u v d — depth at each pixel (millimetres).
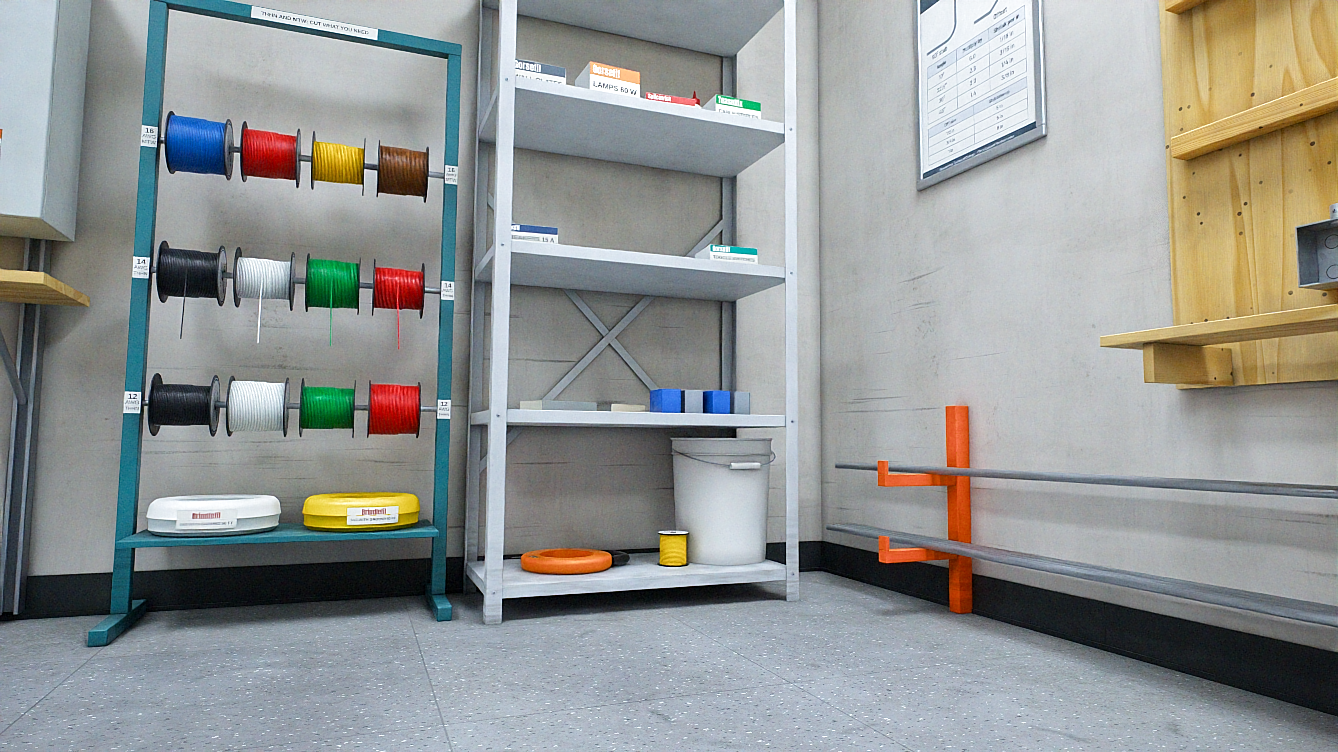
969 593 2056
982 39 2097
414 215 2307
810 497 2728
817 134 2849
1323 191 1333
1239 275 1455
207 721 1226
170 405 1846
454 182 2158
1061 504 1816
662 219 2599
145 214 1883
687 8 2412
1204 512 1511
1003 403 1989
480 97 2391
